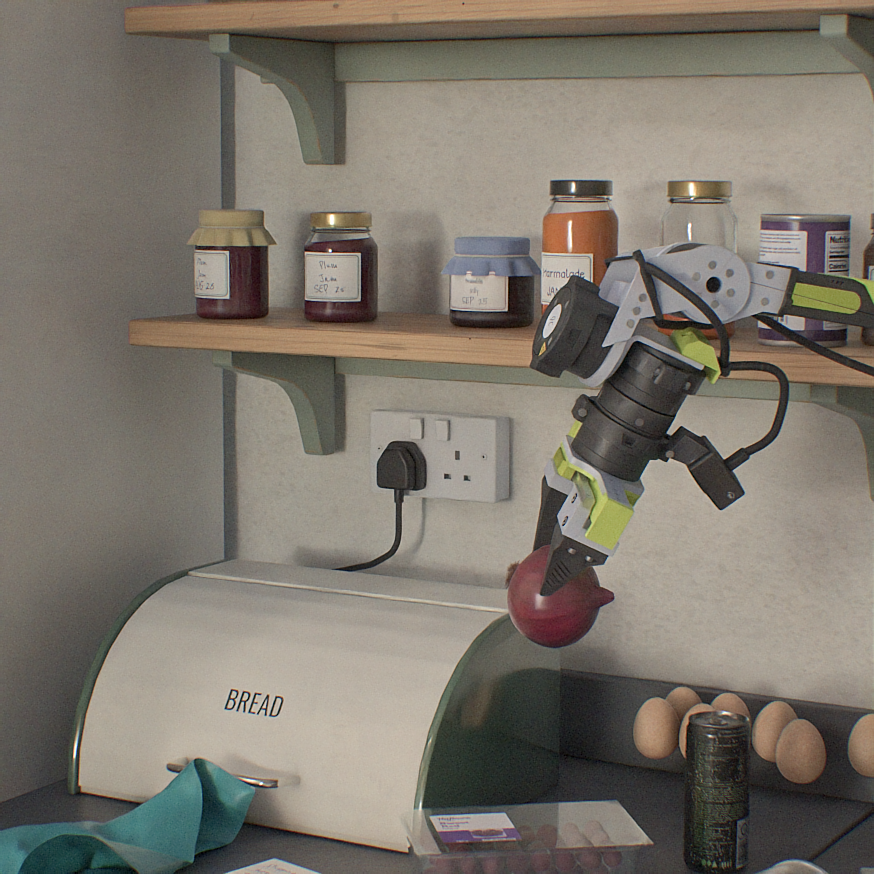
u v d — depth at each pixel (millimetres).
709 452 1587
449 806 1885
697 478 1590
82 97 2099
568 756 2173
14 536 2056
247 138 2315
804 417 2036
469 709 1905
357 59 2212
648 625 2140
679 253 1540
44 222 2063
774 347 1829
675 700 2031
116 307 2165
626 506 1522
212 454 2323
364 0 1952
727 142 2046
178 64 2226
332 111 2228
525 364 1910
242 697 1964
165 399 2245
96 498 2158
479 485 2177
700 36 2024
